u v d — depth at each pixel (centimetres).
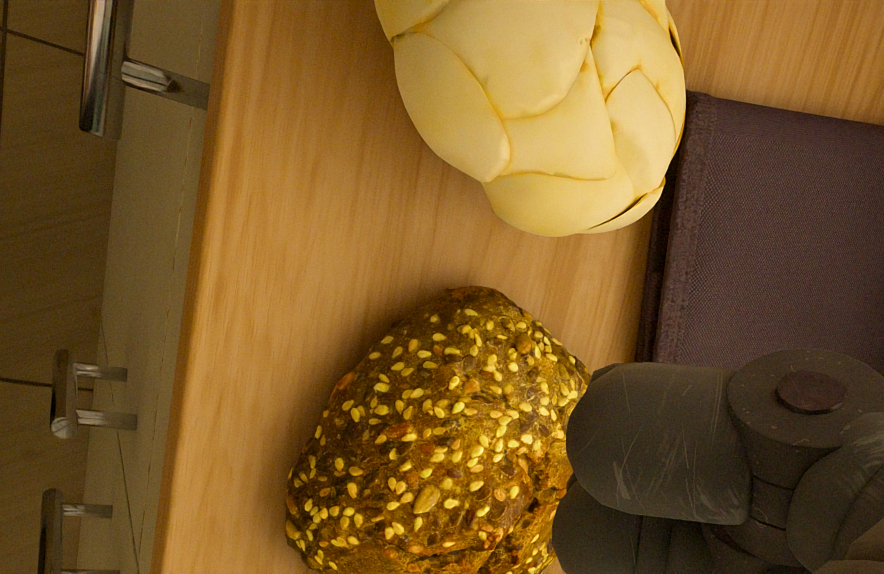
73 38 79.0
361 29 21.9
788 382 9.1
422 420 23.6
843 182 30.5
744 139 27.7
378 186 23.6
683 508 9.4
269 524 25.8
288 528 24.8
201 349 22.9
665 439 9.0
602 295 28.8
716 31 27.3
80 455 92.8
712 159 27.4
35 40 77.8
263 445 24.7
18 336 85.6
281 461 25.2
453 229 25.2
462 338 24.0
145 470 39.1
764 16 28.0
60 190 82.8
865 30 30.4
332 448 23.8
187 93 27.6
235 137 21.4
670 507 9.4
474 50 18.2
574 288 28.2
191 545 24.8
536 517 26.0
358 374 24.1
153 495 35.8
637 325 30.1
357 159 23.1
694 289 29.0
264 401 24.3
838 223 31.1
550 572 32.4
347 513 23.8
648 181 21.7
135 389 46.1
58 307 86.5
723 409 9.0
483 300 24.7
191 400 23.2
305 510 24.2
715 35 27.3
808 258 30.9
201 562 25.1
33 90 78.9
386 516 23.9
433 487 24.0
